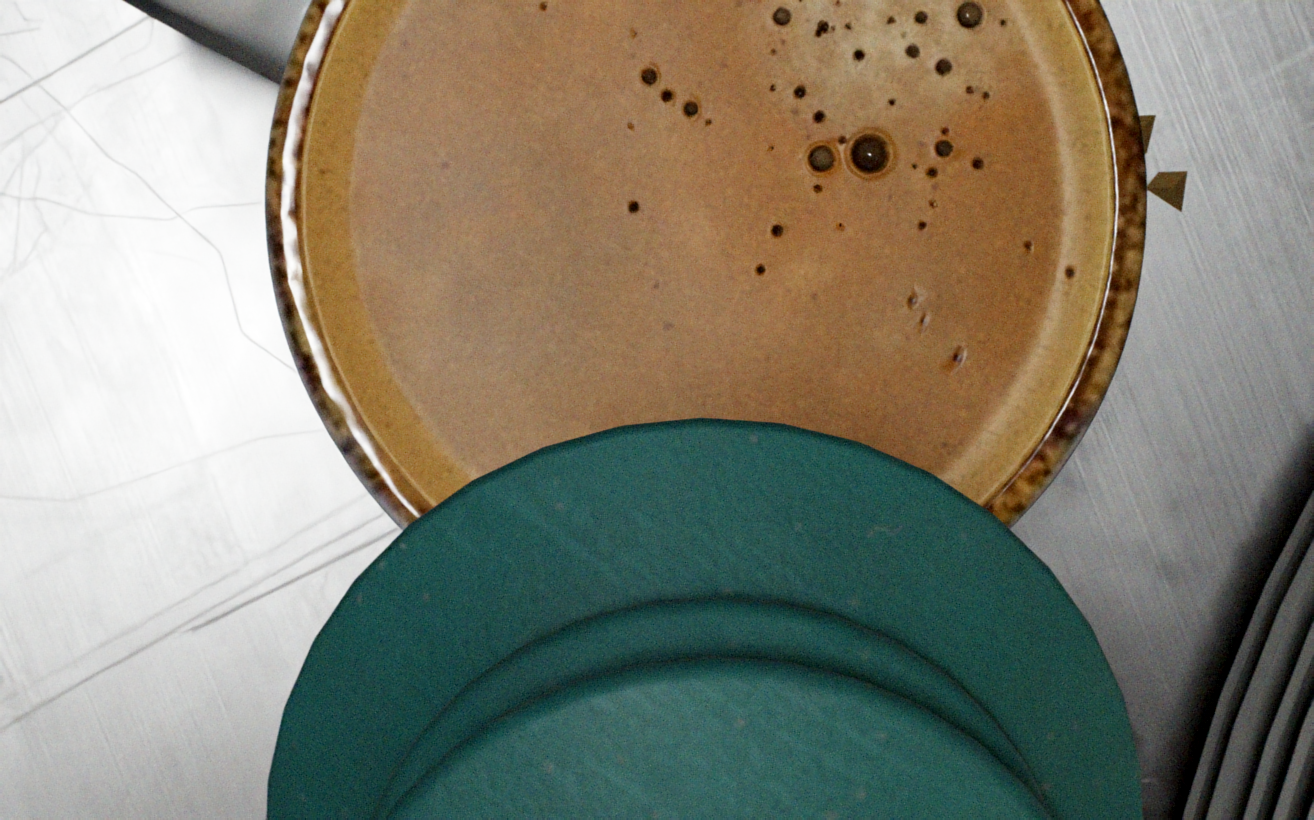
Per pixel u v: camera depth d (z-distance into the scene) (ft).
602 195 0.631
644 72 0.632
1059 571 0.783
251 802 0.773
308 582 0.773
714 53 0.632
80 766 0.771
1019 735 0.304
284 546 0.773
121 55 0.769
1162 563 0.784
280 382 0.772
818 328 0.634
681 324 0.632
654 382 0.632
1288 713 0.653
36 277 0.769
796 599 0.296
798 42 0.633
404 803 0.268
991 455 0.634
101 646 0.771
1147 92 0.782
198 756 0.773
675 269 0.632
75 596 0.771
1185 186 0.783
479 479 0.303
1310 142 0.785
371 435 0.626
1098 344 0.633
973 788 0.267
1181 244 0.783
